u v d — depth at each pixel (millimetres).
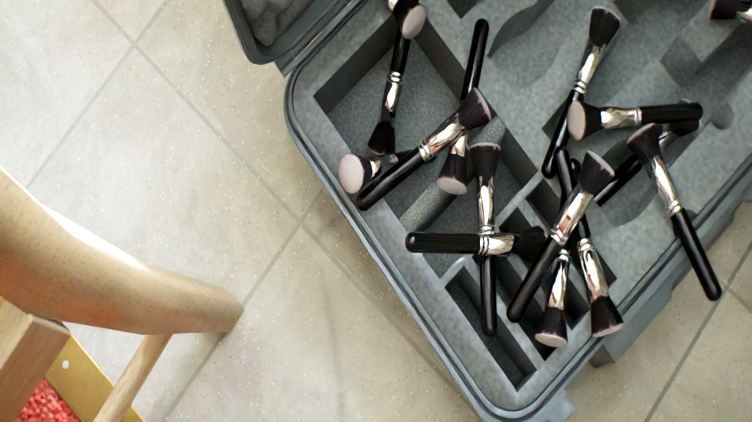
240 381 872
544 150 817
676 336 869
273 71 932
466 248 757
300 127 825
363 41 842
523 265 798
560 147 785
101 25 947
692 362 864
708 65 890
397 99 862
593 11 821
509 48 899
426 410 862
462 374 783
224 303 800
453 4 887
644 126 799
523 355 795
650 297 789
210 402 868
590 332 785
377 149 870
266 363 874
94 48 942
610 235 801
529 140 820
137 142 921
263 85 929
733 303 874
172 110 927
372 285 886
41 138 924
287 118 829
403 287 799
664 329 871
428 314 789
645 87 827
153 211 907
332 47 842
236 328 882
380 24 845
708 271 776
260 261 894
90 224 906
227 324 853
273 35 801
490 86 830
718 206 801
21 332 448
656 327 872
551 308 770
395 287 797
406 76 912
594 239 801
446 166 794
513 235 777
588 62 810
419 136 899
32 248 416
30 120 928
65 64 939
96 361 879
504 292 867
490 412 773
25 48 944
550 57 896
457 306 792
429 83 910
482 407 774
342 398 866
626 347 782
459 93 889
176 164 915
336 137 825
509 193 886
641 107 804
